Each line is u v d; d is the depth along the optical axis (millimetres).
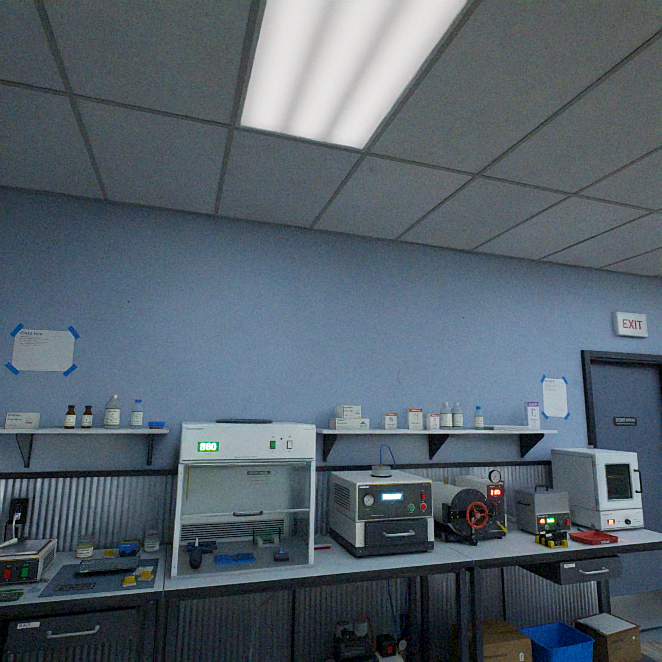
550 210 2697
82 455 2407
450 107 1801
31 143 2088
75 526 2325
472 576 2280
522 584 3059
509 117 1856
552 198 2547
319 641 2597
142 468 2485
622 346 3716
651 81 1641
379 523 2264
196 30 1451
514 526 2920
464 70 1604
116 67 1614
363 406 2938
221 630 2453
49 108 1841
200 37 1478
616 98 1733
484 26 1419
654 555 3599
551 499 2766
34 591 1774
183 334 2668
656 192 2459
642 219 2801
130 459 2474
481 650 2214
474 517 2513
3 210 2484
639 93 1704
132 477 2443
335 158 2180
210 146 2095
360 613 2693
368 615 2710
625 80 1639
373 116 1859
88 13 1393
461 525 2495
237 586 1898
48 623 1692
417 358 3117
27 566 1844
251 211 2776
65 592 1762
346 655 2255
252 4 1349
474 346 3275
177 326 2665
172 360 2625
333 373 2913
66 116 1890
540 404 3369
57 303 2490
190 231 2781
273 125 1928
